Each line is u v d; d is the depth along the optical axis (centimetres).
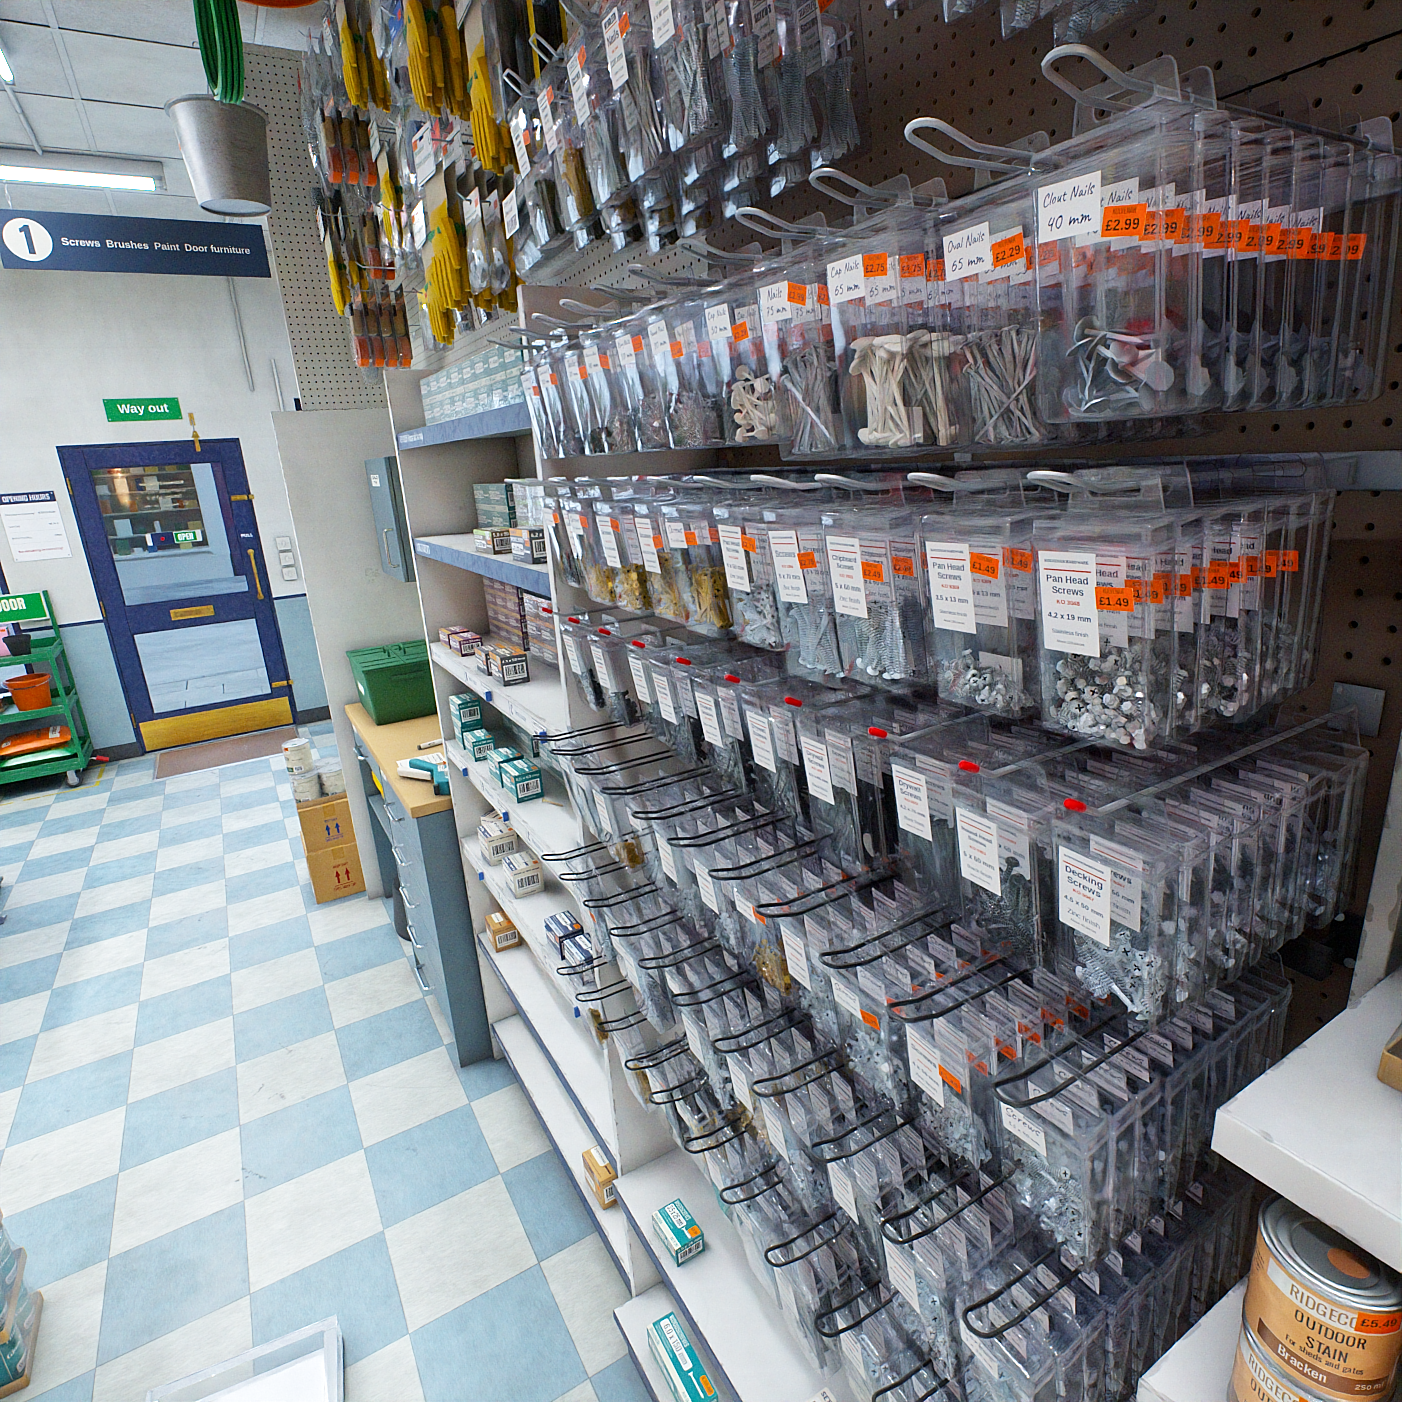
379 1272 193.0
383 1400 166.2
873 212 96.9
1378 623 62.1
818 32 82.9
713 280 76.2
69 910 369.5
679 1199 149.7
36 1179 225.2
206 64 183.5
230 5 167.3
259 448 571.9
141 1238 205.5
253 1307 186.6
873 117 94.1
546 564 140.6
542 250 135.4
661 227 119.8
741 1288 137.3
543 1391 166.0
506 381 146.4
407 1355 174.4
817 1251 94.6
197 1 178.0
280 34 282.3
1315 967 65.1
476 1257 195.2
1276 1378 48.4
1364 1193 45.6
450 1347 175.5
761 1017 101.3
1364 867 66.1
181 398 543.1
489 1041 260.2
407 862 259.0
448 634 210.0
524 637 202.3
